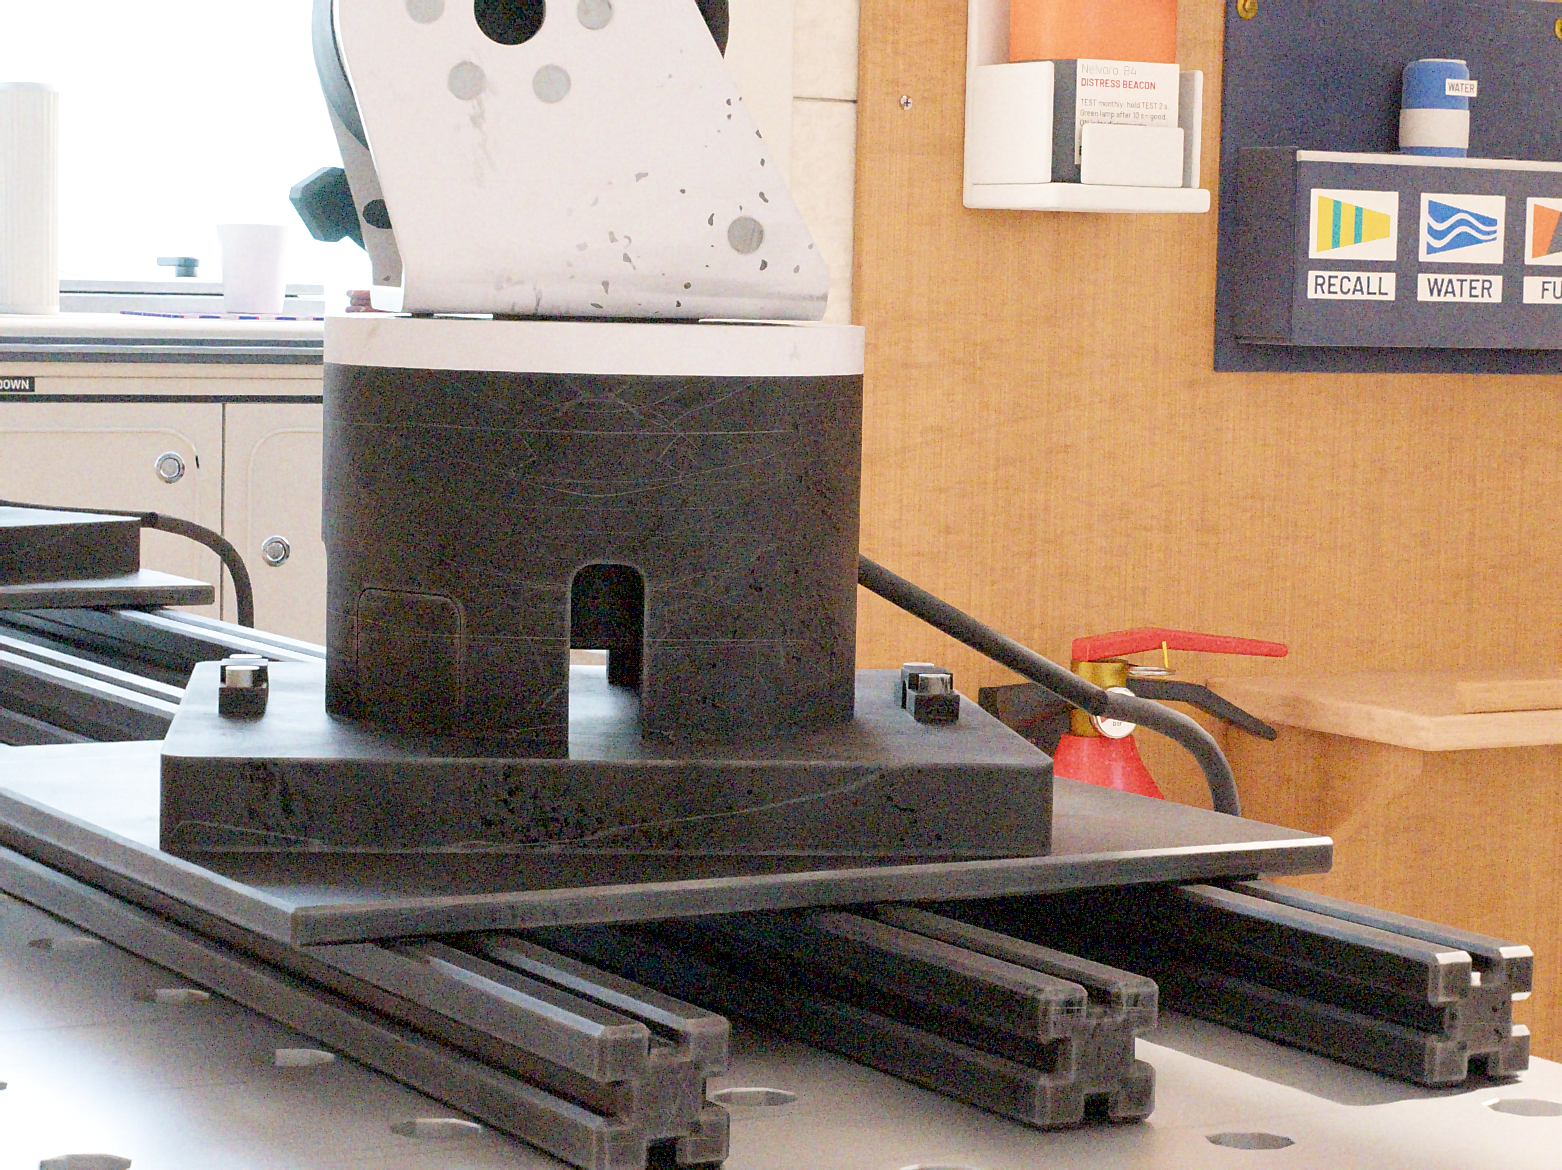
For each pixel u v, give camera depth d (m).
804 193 1.907
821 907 0.584
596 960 0.643
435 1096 0.535
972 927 0.572
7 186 4.068
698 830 0.598
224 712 0.645
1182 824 0.644
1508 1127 0.536
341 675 0.641
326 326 0.648
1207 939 0.606
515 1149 0.509
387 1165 0.498
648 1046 0.492
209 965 0.610
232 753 0.592
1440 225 2.030
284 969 0.589
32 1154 0.499
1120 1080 0.530
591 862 0.587
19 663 0.912
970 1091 0.540
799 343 0.629
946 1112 0.537
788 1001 0.585
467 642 0.621
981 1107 0.541
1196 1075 0.566
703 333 0.617
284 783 0.589
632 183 0.625
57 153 4.085
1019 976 0.532
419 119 0.617
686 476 0.618
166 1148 0.504
